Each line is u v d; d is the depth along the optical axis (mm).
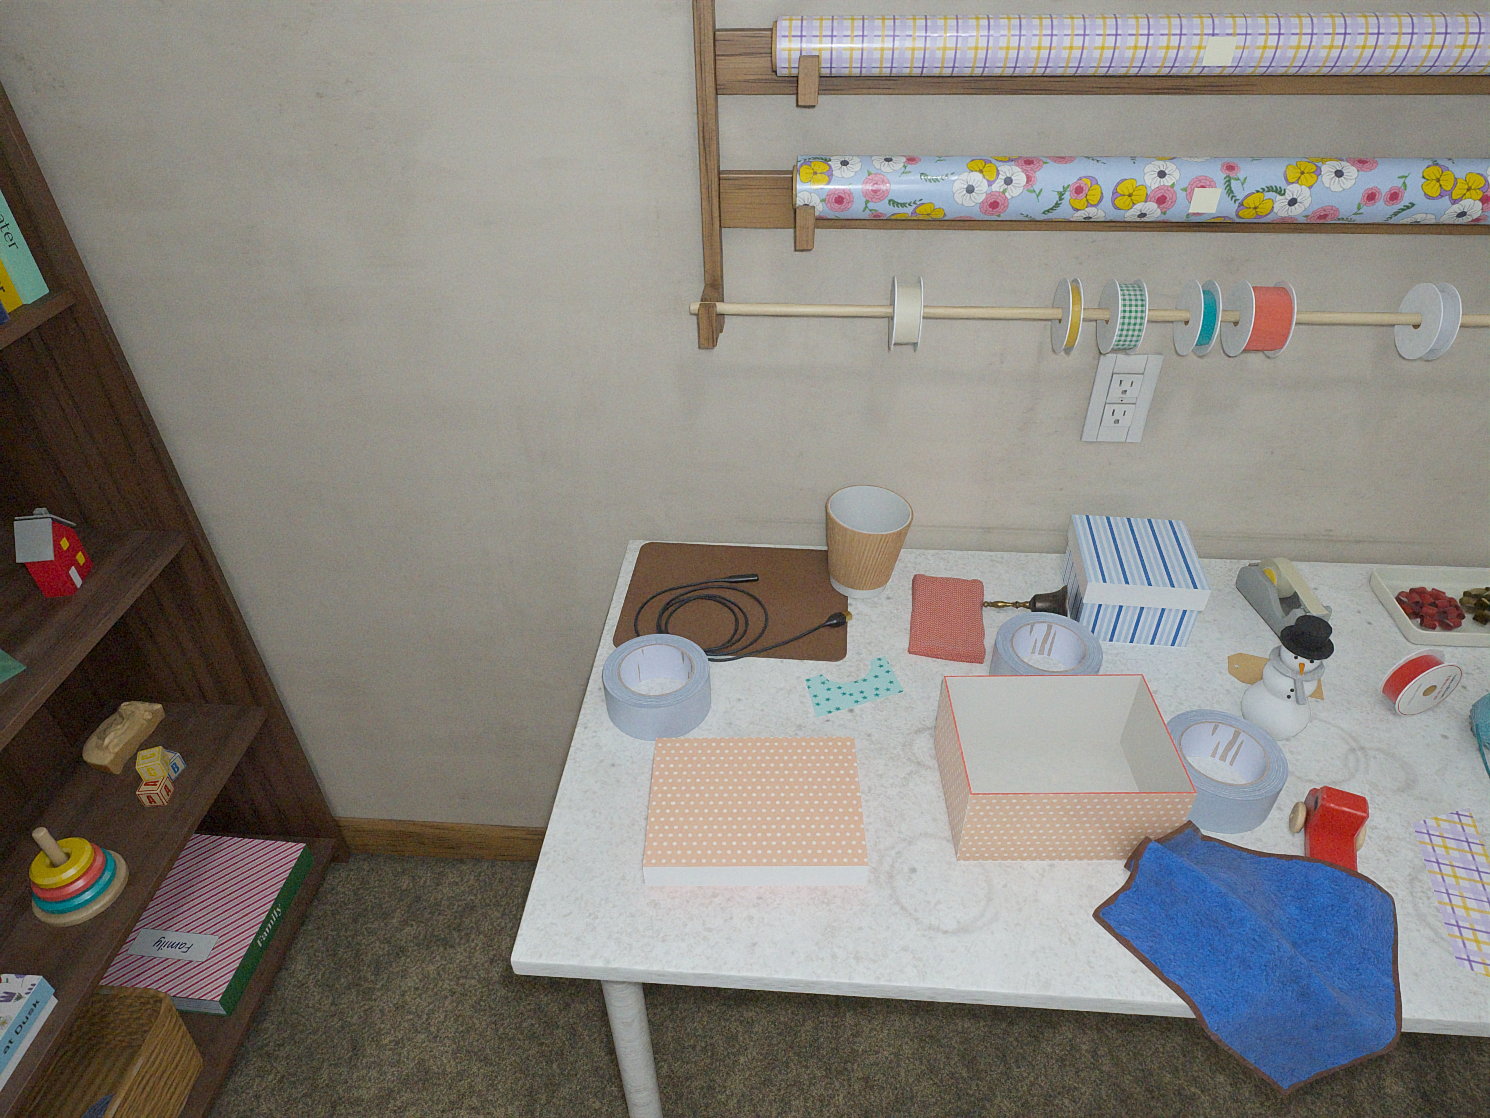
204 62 966
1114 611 1079
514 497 1272
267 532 1342
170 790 1375
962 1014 1532
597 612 1388
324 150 1011
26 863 1292
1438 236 980
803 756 943
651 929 832
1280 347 955
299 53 954
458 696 1522
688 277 1067
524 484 1258
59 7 945
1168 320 975
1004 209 910
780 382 1138
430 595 1392
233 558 1377
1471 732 993
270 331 1148
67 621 1159
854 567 1136
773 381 1138
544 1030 1523
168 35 953
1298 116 922
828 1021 1527
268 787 1648
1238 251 1005
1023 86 906
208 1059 1421
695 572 1218
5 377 1173
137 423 1201
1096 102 928
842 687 1058
